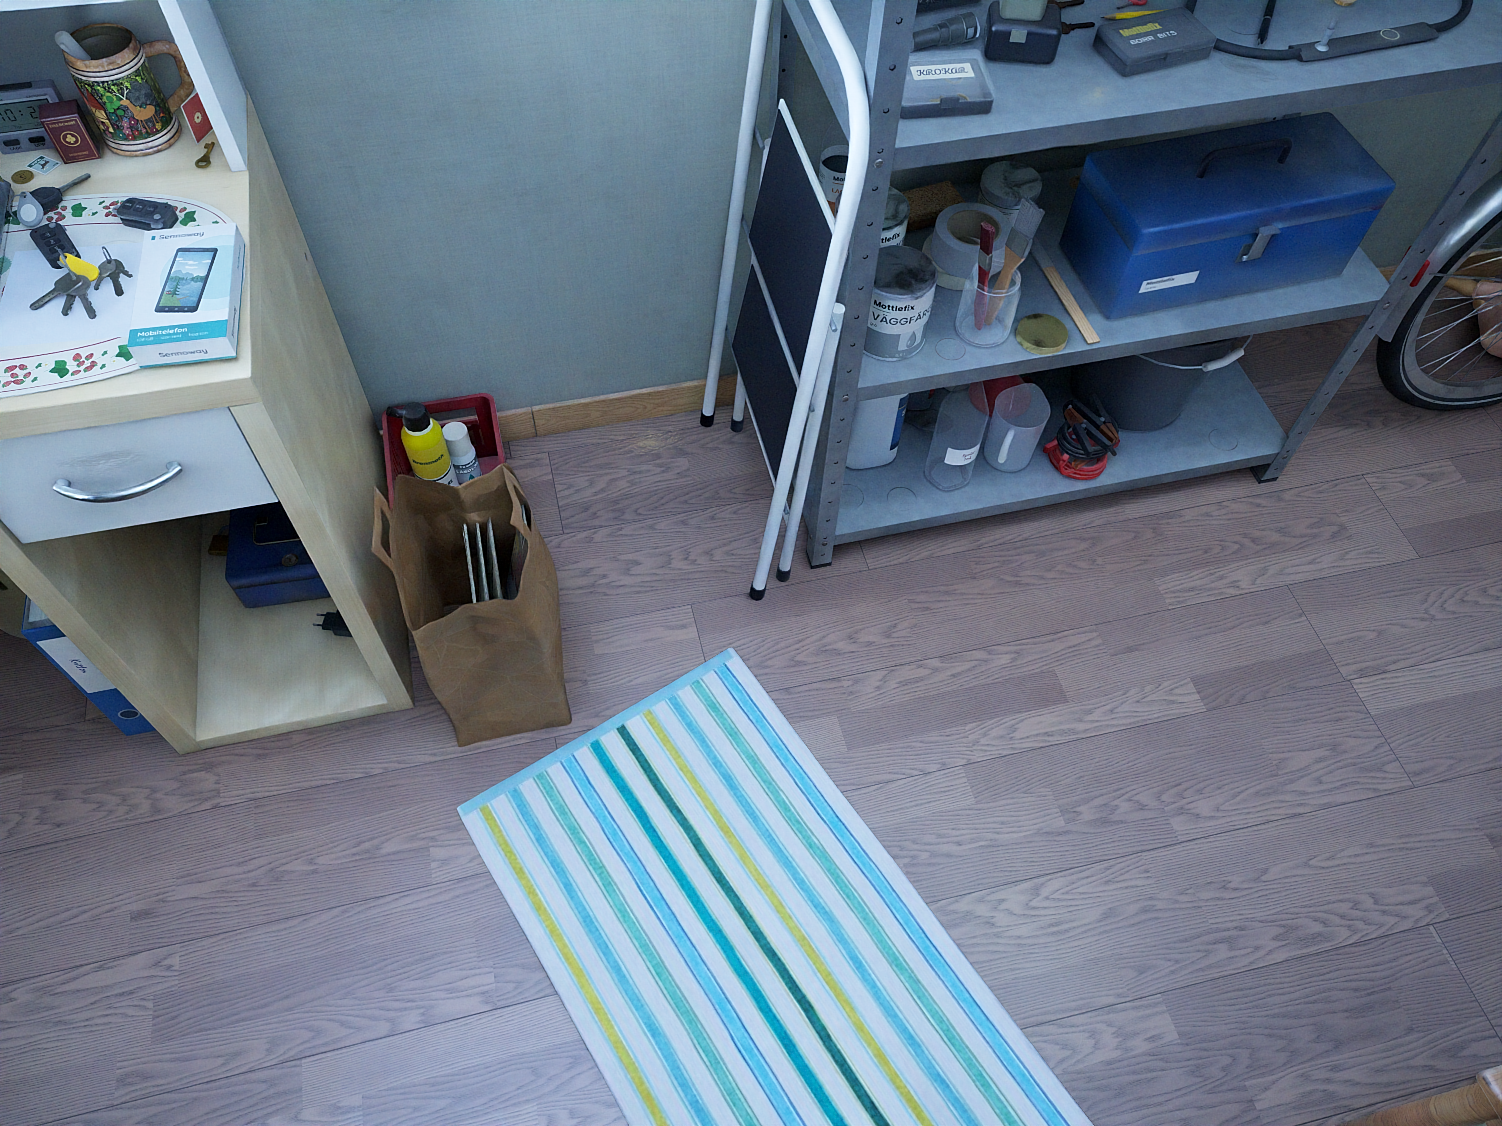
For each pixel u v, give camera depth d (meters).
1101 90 1.333
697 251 1.847
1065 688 1.839
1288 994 1.580
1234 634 1.906
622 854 1.660
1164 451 2.009
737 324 1.871
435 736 1.761
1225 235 1.588
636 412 2.114
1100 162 1.618
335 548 1.415
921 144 1.268
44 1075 1.482
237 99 1.360
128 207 1.263
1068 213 1.810
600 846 1.666
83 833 1.661
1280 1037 1.549
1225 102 1.327
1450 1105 1.077
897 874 1.655
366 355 1.860
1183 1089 1.508
